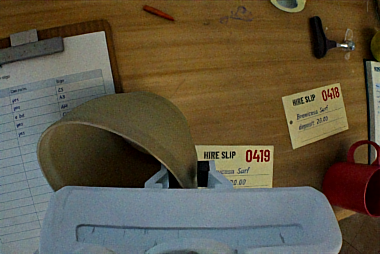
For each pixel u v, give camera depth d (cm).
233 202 20.5
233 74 43.7
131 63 39.5
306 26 47.7
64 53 36.5
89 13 37.7
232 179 43.8
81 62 37.2
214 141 43.0
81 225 18.4
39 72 35.6
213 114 42.9
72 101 36.9
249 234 18.4
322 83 48.6
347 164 46.3
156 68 40.5
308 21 47.8
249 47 44.5
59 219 18.4
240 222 18.9
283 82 46.2
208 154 42.7
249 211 19.8
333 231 17.3
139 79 39.8
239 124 44.1
